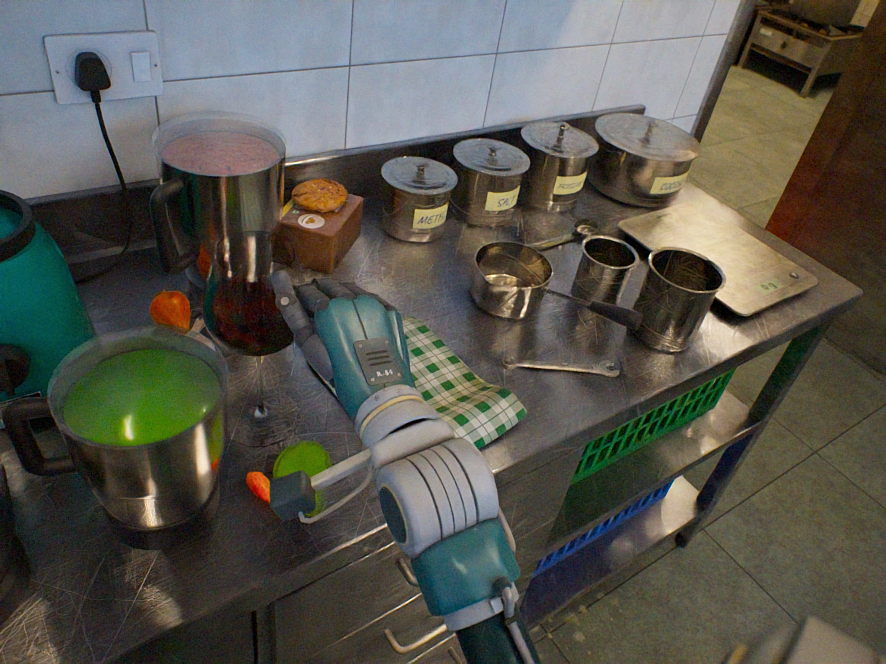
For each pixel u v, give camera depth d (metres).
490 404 0.856
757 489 1.995
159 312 0.889
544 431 0.879
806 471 2.080
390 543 0.773
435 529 0.473
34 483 0.714
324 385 0.883
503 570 0.471
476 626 0.464
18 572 0.611
